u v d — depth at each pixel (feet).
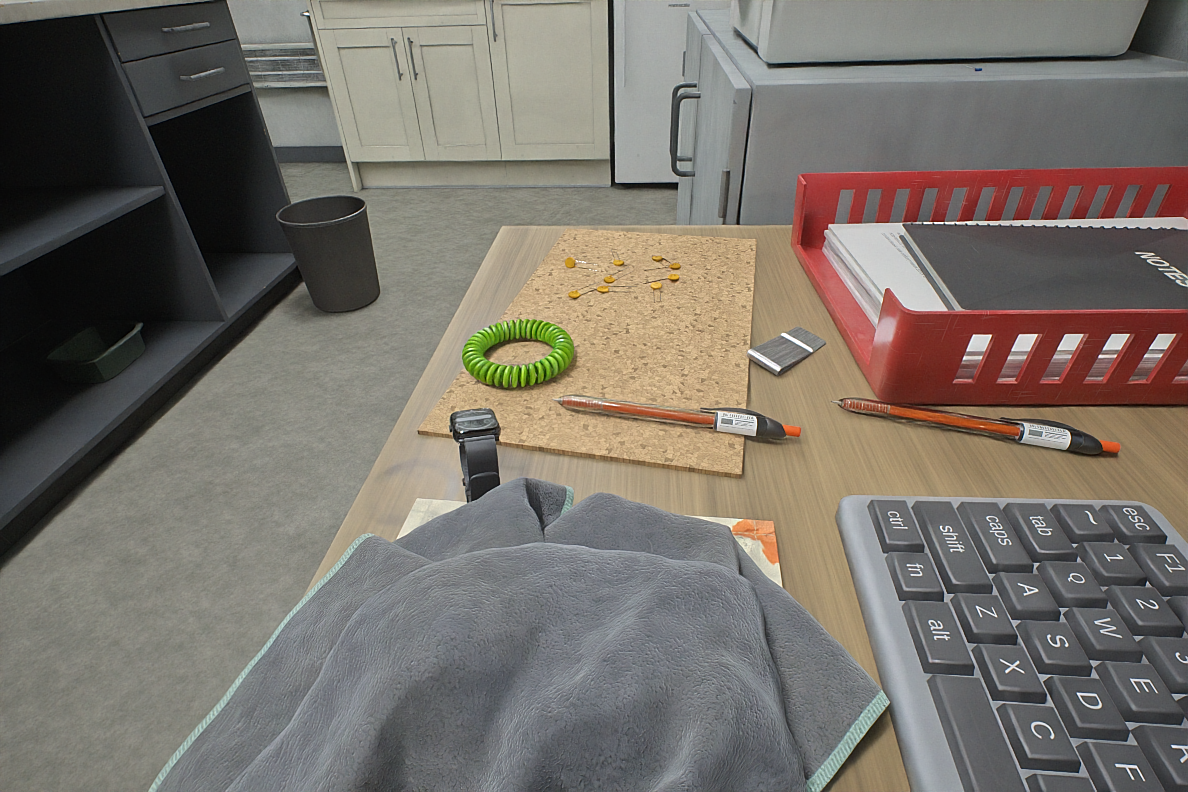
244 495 4.536
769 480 1.046
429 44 9.032
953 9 1.983
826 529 0.955
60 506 4.501
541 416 1.193
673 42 8.729
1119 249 1.454
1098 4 1.946
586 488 1.044
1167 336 1.208
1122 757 0.611
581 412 1.199
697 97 3.138
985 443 1.106
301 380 5.765
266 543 4.153
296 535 4.204
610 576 0.750
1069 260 1.413
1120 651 0.701
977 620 0.744
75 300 6.052
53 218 4.670
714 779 0.568
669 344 1.396
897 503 0.905
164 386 5.510
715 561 0.799
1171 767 0.601
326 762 0.610
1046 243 1.495
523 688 0.661
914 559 0.823
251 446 4.996
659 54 8.830
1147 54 2.142
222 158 6.830
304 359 6.069
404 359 6.013
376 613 0.709
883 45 2.056
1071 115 1.875
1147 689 0.662
